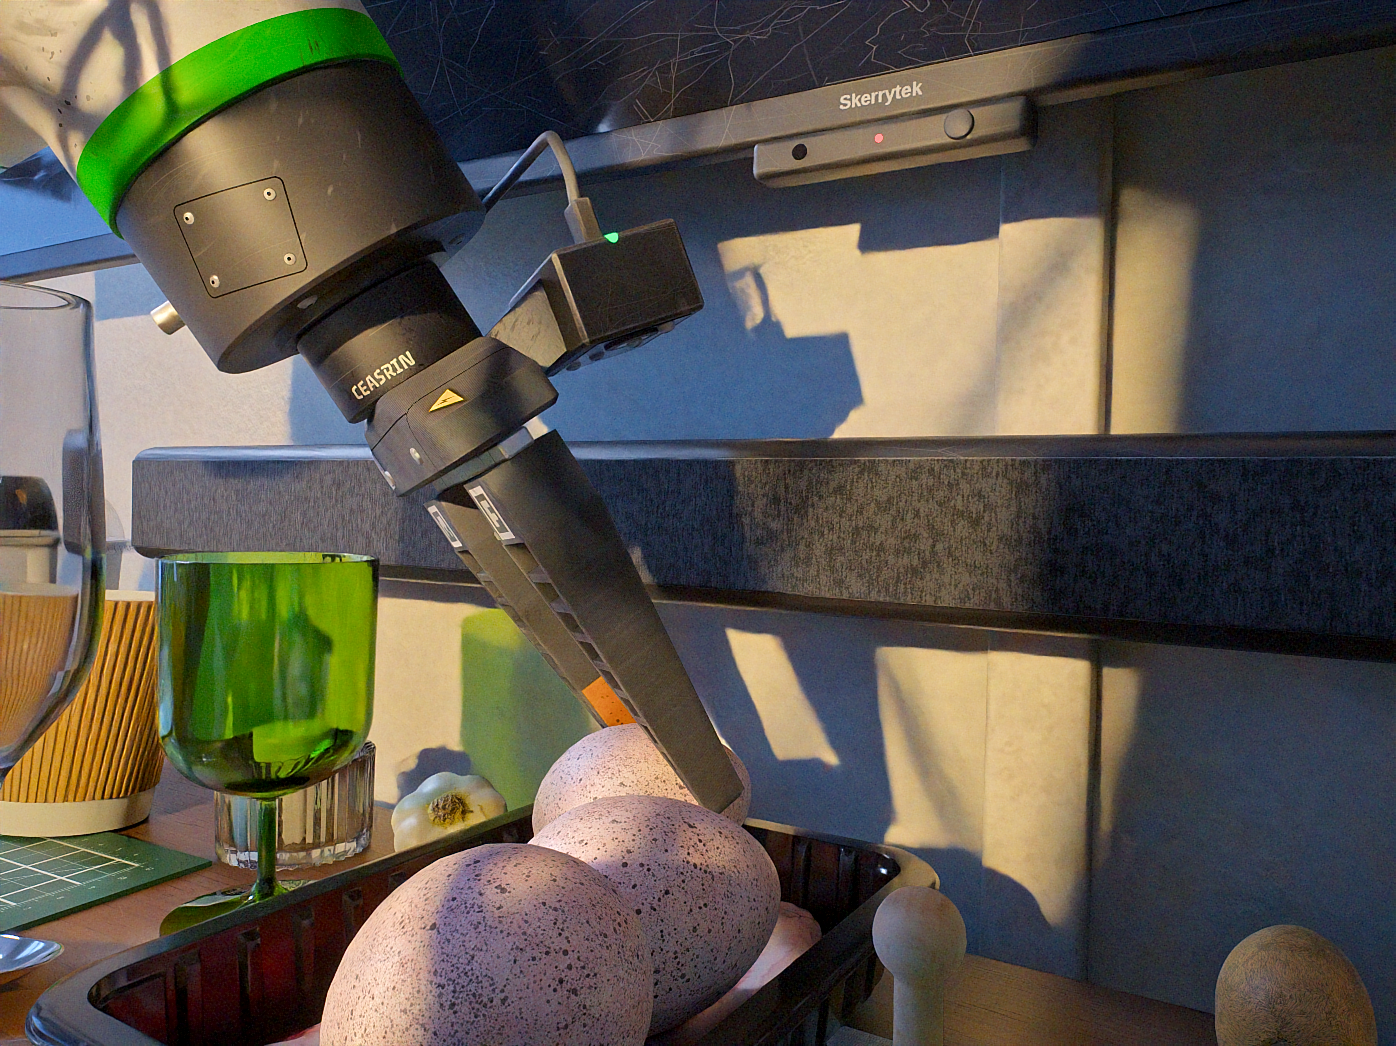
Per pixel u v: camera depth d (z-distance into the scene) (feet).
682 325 1.678
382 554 1.568
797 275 1.571
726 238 1.635
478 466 1.059
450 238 1.123
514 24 1.448
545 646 1.261
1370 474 0.916
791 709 1.579
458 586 1.937
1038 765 1.331
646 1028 0.650
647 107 1.332
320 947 1.010
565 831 0.849
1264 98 1.247
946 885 1.454
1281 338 1.239
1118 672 1.335
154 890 1.400
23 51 0.926
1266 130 1.246
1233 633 0.981
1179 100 1.296
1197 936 1.289
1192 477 0.990
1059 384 1.316
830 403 1.543
